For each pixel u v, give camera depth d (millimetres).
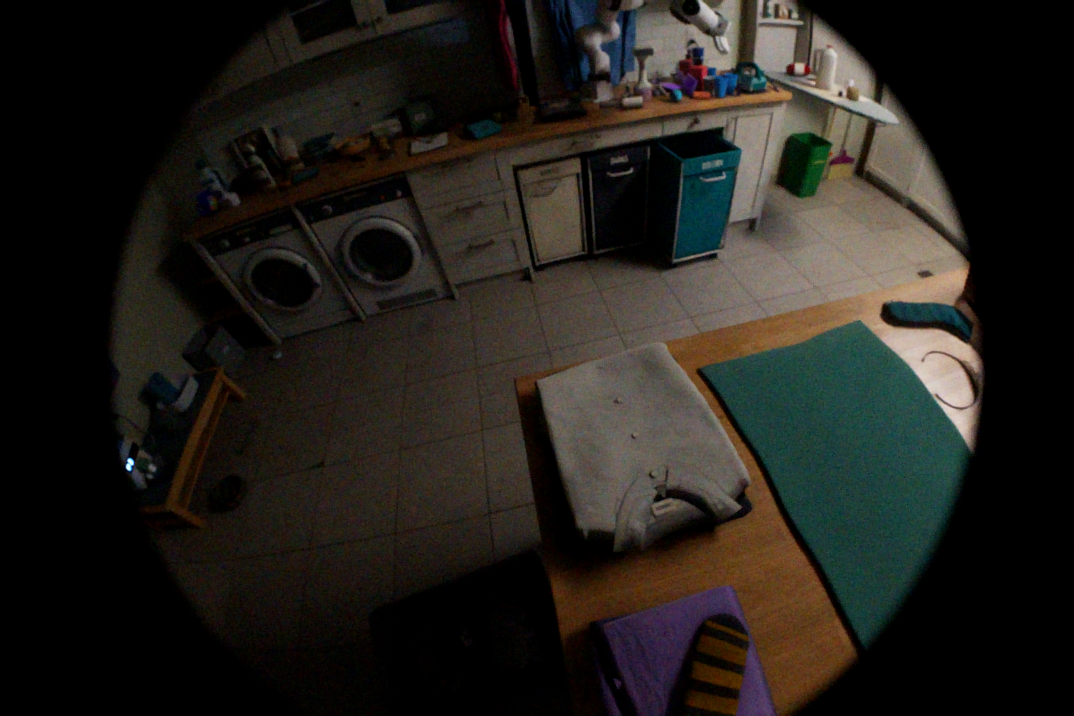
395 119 2042
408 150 1920
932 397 616
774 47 2165
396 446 1807
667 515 533
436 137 1967
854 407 639
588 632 489
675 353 789
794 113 2534
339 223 2014
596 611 506
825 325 778
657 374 681
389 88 2043
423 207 2017
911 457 558
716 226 2179
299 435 1935
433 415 1898
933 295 784
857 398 649
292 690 1135
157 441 1697
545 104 2012
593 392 680
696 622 433
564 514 566
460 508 1559
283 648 1246
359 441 1856
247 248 1990
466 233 2176
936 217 2241
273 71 1599
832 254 2276
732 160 1876
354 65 1914
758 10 1892
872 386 659
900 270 2096
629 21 1917
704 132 2103
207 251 1937
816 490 559
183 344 2197
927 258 2135
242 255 2011
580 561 554
